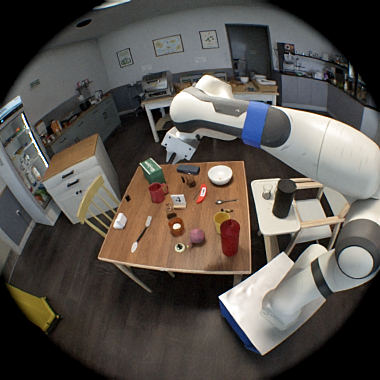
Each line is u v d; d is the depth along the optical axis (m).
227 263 0.805
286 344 0.875
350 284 0.219
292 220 0.899
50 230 2.165
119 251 0.941
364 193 0.167
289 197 0.803
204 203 1.089
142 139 3.487
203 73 3.848
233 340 1.030
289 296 0.372
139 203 1.179
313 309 0.575
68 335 1.079
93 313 1.299
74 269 1.676
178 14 2.830
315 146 0.211
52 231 2.144
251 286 0.759
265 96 2.409
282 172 2.212
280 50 2.927
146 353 1.016
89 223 1.130
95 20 1.770
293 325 0.556
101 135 3.526
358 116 2.084
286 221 0.904
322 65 2.970
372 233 0.138
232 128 0.277
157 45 3.520
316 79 2.926
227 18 2.777
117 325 1.217
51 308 1.221
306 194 1.886
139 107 4.704
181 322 1.215
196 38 3.316
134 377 0.821
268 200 1.030
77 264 1.722
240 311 0.682
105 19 1.950
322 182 0.231
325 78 2.873
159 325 1.211
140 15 2.479
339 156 0.182
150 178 1.195
